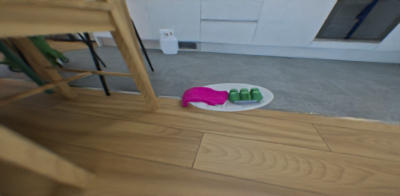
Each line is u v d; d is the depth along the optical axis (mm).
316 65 1343
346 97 757
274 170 370
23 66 597
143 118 553
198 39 1648
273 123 544
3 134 195
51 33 246
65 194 308
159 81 895
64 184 326
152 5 1483
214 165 378
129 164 375
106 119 542
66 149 413
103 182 332
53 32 248
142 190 319
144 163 379
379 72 1186
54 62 1021
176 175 351
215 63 1321
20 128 487
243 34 1514
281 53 1643
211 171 363
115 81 878
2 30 194
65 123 516
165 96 718
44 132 473
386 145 457
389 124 556
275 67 1247
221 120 553
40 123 512
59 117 546
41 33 233
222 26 1498
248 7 1335
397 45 1324
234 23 1455
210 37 1605
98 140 447
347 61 1526
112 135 468
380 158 411
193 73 1050
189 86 837
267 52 1666
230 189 325
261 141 460
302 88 850
